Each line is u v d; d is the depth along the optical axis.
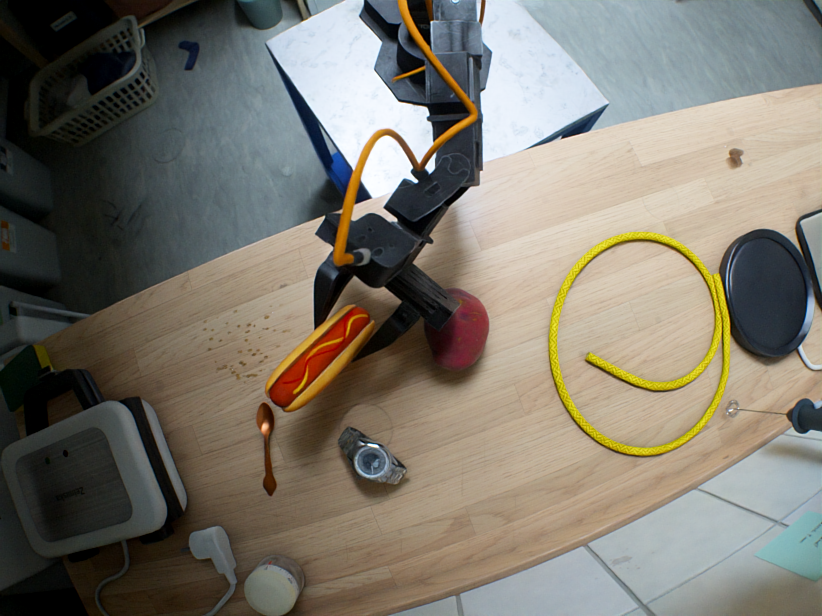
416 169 0.373
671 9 1.585
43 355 0.523
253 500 0.516
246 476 0.519
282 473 0.520
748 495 0.383
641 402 0.526
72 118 1.326
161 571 0.504
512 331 0.536
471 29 0.363
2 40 1.346
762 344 0.518
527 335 0.536
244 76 1.543
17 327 0.605
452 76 0.345
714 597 0.269
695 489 0.465
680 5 1.589
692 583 0.301
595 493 0.515
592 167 0.558
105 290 1.458
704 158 0.561
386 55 0.759
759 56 1.566
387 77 0.754
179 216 1.484
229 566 0.480
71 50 1.310
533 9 1.572
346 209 0.277
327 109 0.757
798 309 0.521
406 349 0.535
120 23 1.331
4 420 0.521
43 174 1.454
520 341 0.535
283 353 0.535
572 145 0.562
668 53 1.555
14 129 1.545
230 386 0.531
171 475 0.486
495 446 0.522
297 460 0.521
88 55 1.433
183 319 0.540
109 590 0.499
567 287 0.532
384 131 0.296
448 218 0.551
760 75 1.553
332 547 0.510
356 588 0.504
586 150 0.561
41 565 0.478
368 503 0.516
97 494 0.429
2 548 0.421
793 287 0.525
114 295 1.456
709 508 0.403
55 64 1.321
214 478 0.519
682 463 0.517
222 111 1.527
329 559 0.508
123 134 1.525
